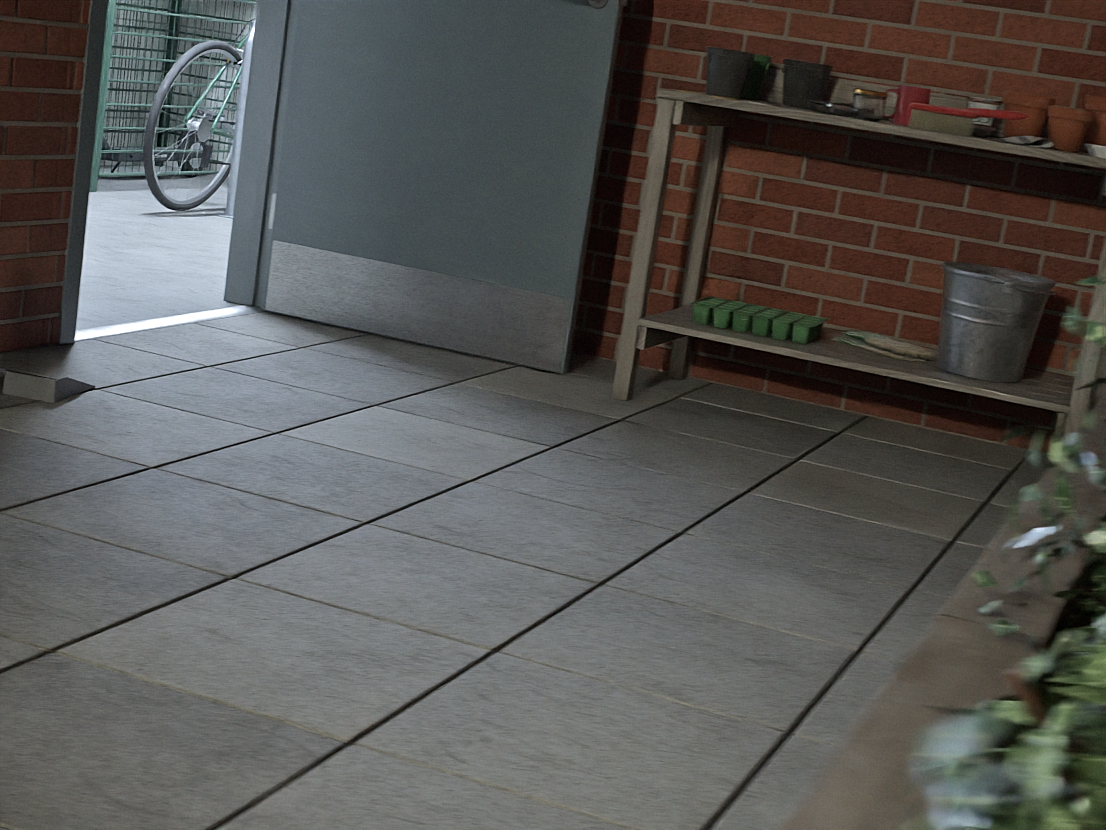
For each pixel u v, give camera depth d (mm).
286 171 5136
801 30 4973
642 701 2570
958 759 413
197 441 3650
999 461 4690
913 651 1577
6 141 4030
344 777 2167
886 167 4941
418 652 2632
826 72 4798
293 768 2171
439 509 3416
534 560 3180
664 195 4664
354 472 3593
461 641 2715
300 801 2084
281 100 5171
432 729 2354
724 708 2592
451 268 5009
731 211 5112
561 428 4288
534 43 4839
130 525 3027
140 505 3150
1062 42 4727
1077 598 2042
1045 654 1029
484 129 4920
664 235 5193
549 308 4928
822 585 3297
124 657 2440
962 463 4593
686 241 5173
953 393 4951
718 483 3971
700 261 5094
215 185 7381
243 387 4209
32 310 4238
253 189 5242
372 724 2344
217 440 3682
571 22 4797
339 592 2845
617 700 2559
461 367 4859
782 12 4985
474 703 2466
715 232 5137
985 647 1617
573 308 4914
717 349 5180
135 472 3367
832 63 4953
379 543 3141
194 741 2205
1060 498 1623
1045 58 4748
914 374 4449
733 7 5033
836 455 4458
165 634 2549
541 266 4920
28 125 4091
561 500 3621
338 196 5093
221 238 6644
